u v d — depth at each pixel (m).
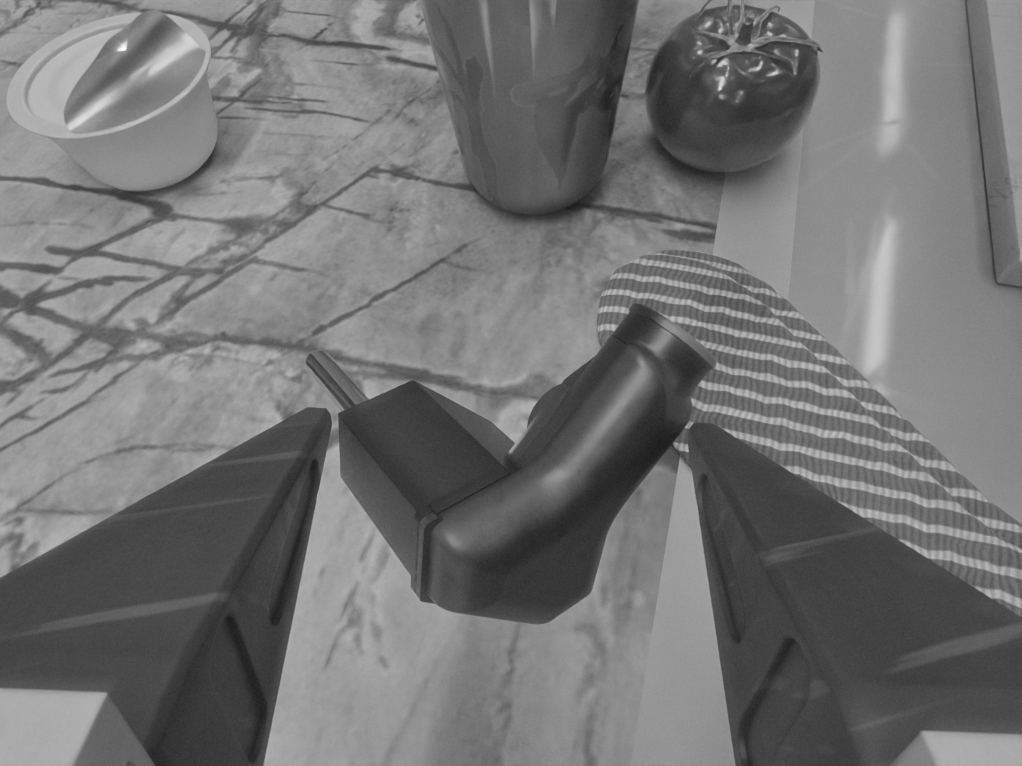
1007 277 0.285
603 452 0.091
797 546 0.081
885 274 0.297
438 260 0.318
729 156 0.302
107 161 0.324
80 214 0.352
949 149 0.334
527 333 0.293
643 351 0.092
